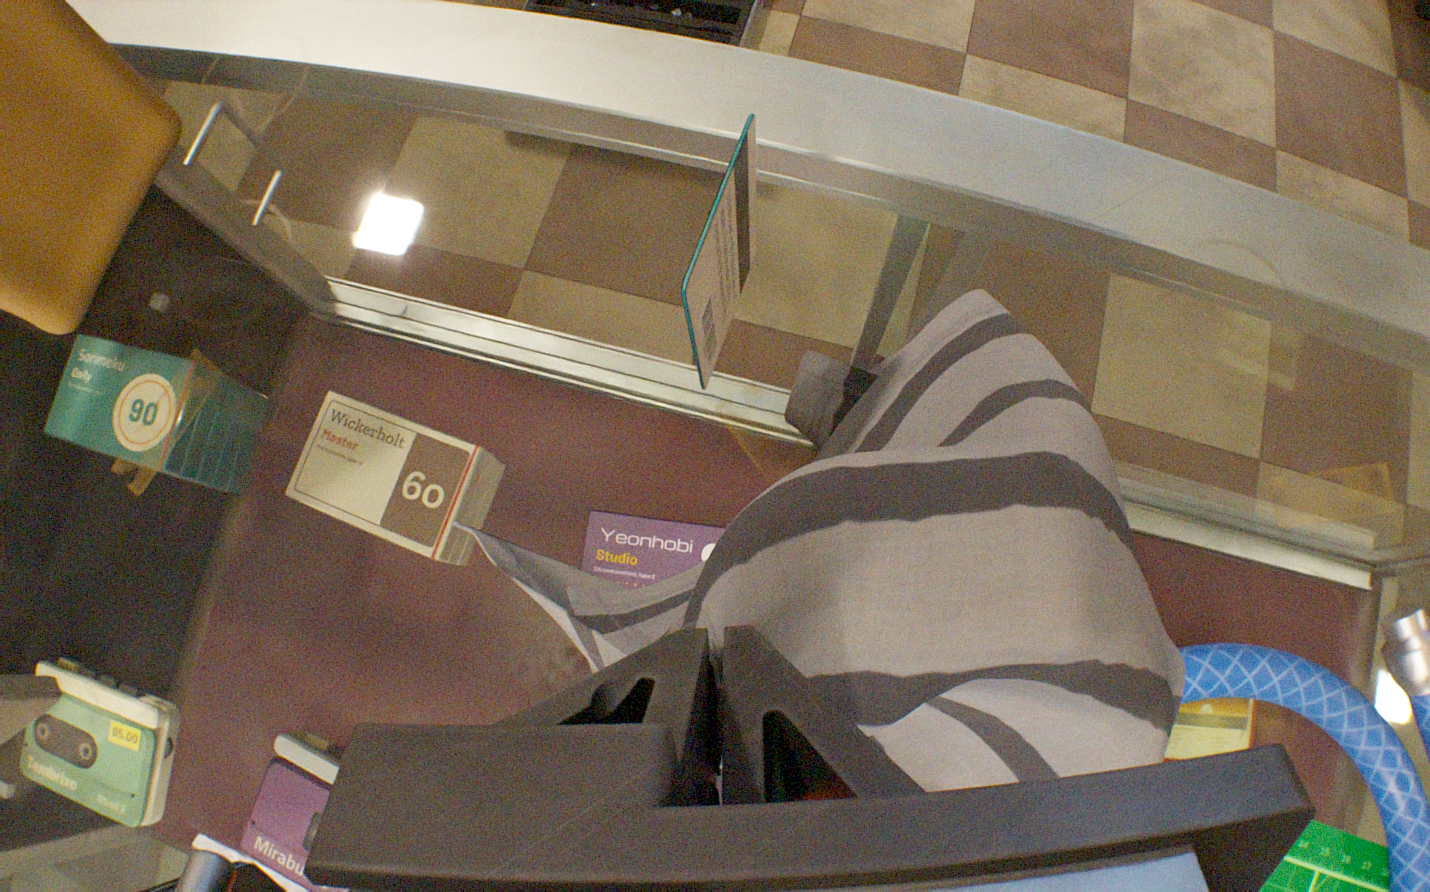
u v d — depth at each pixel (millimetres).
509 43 333
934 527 163
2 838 518
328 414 495
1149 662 185
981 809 65
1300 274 298
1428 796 1072
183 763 710
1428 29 1431
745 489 762
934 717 220
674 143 334
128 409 464
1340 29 1427
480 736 75
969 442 195
